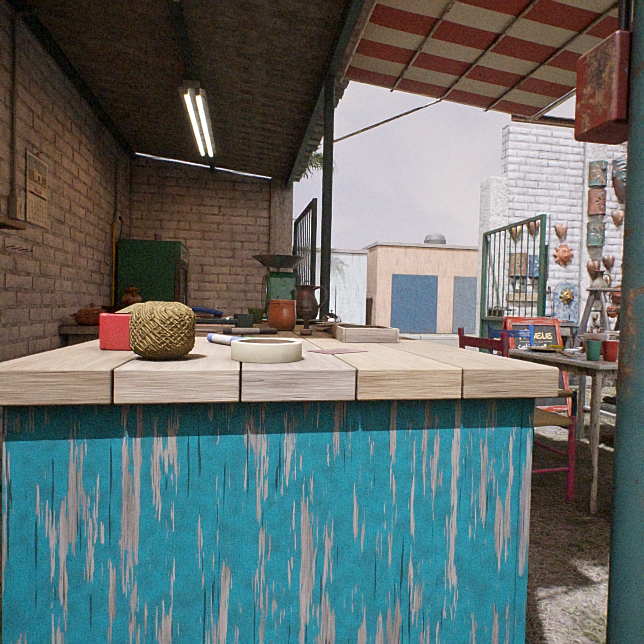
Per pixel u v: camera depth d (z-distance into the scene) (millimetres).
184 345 553
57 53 2696
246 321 1401
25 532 486
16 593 487
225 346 758
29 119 2470
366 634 562
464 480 579
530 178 5461
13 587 486
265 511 533
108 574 503
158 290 4137
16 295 2373
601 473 2652
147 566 511
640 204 488
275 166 4519
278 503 536
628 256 502
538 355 2431
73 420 491
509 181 5412
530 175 5460
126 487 504
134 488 505
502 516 591
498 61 2167
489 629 593
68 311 3070
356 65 2342
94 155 3545
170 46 2567
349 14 1956
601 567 1678
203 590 523
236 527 527
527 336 3343
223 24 2301
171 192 4712
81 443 493
